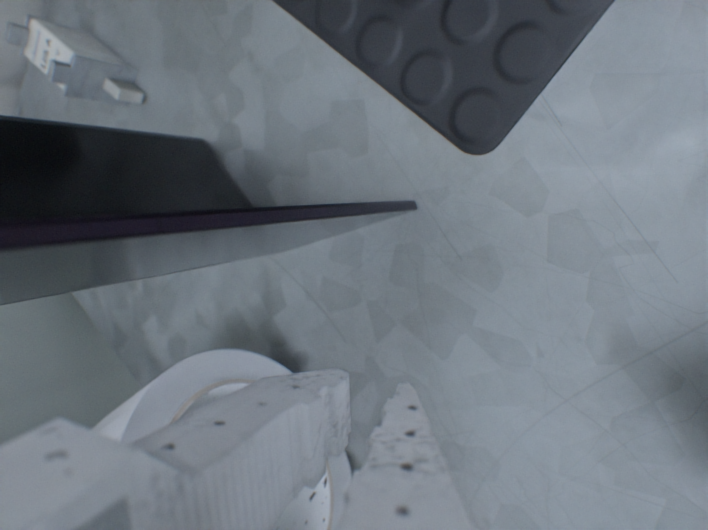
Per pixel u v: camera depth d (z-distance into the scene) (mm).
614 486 160
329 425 99
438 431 191
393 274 192
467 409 184
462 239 175
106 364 348
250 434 76
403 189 184
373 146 188
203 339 255
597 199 151
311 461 90
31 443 56
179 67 236
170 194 188
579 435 164
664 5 134
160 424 157
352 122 191
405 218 186
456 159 172
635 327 150
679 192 139
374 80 180
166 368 275
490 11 156
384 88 179
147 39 245
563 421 166
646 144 142
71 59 222
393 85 177
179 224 82
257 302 231
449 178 174
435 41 166
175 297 262
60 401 307
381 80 179
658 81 138
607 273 152
